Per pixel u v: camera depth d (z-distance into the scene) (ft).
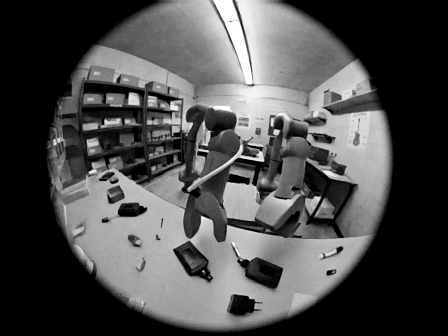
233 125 0.900
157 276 0.483
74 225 0.437
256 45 3.758
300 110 8.746
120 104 3.762
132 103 4.593
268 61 5.101
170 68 6.758
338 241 0.644
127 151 5.987
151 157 7.141
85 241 0.396
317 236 3.007
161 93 6.145
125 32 1.580
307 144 0.763
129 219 0.976
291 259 0.669
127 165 5.278
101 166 3.610
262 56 4.706
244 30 2.743
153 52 4.099
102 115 3.681
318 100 6.252
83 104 1.917
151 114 7.271
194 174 2.029
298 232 3.510
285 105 9.212
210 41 3.816
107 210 0.952
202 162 11.882
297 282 0.415
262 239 0.975
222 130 0.854
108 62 2.532
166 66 6.311
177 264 0.647
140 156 7.140
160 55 4.633
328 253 0.537
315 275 0.404
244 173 9.862
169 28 2.403
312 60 3.273
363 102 1.693
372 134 1.578
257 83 9.321
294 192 0.694
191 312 0.255
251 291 0.439
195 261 0.645
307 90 7.391
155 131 7.662
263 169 10.646
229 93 10.863
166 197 1.793
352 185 2.554
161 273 0.522
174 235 0.955
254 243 0.932
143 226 0.955
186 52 4.798
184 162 10.802
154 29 2.185
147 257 0.623
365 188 1.847
